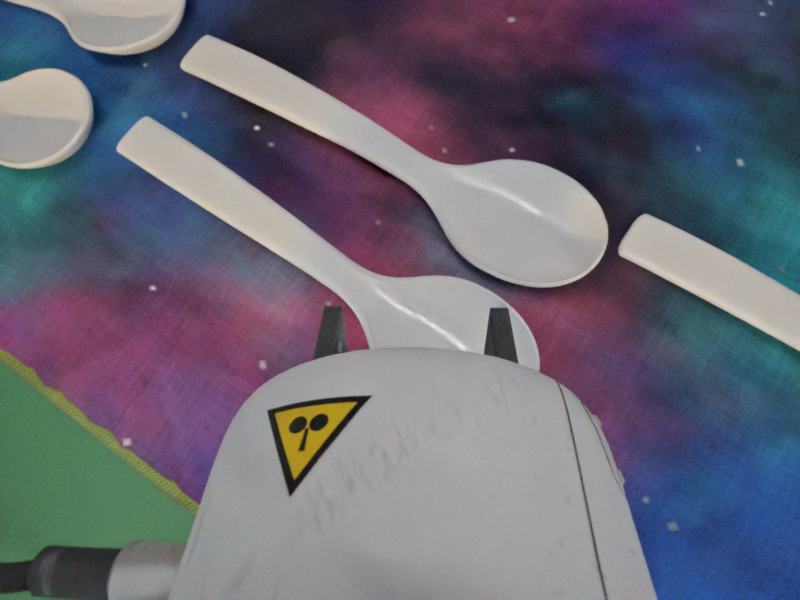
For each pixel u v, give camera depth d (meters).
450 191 0.191
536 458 0.073
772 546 0.160
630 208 0.191
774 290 0.171
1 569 0.083
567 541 0.065
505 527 0.064
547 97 0.205
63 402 0.184
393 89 0.210
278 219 0.186
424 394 0.079
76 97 0.208
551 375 0.177
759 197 0.189
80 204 0.205
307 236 0.184
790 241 0.185
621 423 0.172
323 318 0.116
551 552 0.063
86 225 0.202
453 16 0.217
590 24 0.213
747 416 0.170
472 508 0.065
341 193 0.199
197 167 0.195
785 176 0.191
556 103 0.204
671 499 0.165
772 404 0.171
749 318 0.170
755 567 0.159
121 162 0.208
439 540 0.062
